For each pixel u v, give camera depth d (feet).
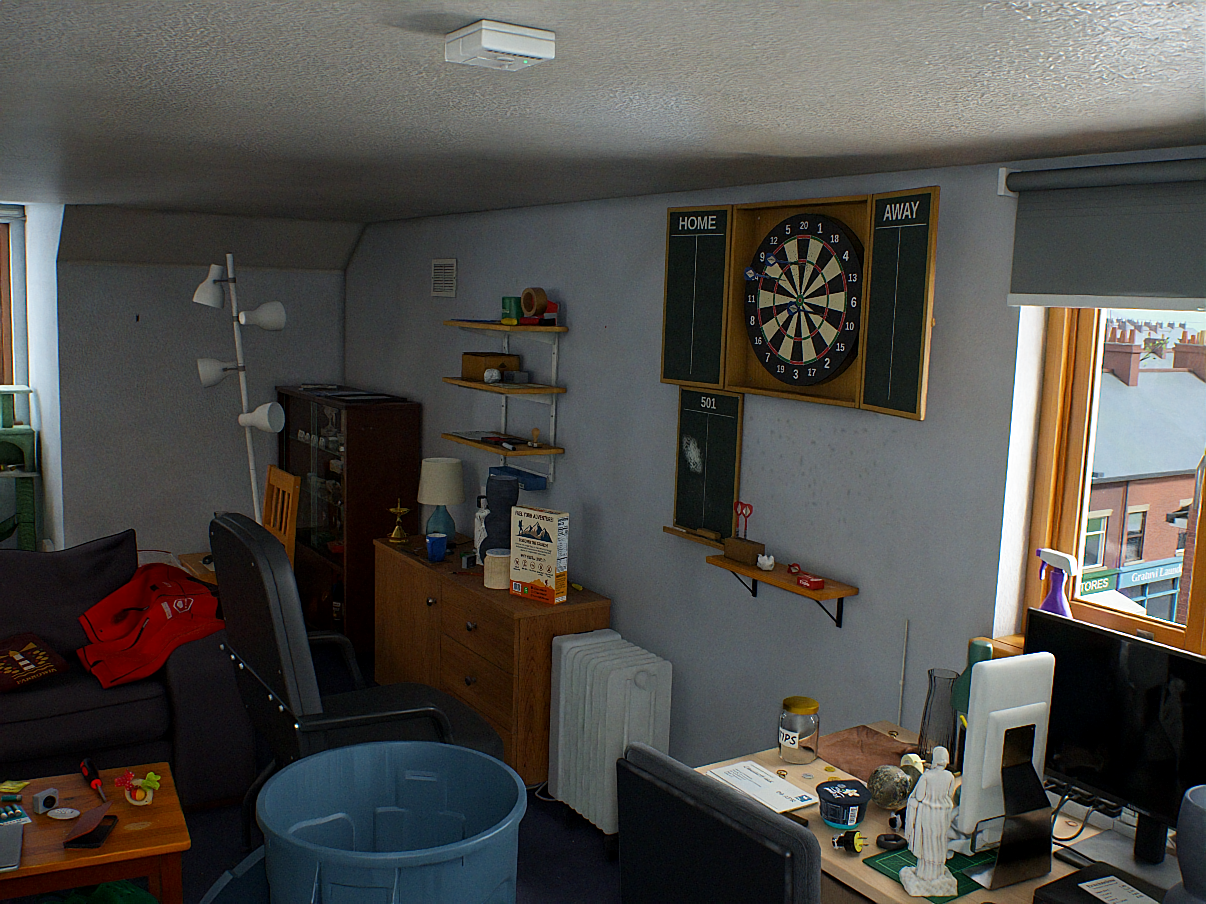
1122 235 7.286
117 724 11.346
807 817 7.084
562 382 13.411
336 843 8.234
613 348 12.467
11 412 19.468
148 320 17.647
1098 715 6.622
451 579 13.226
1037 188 7.704
